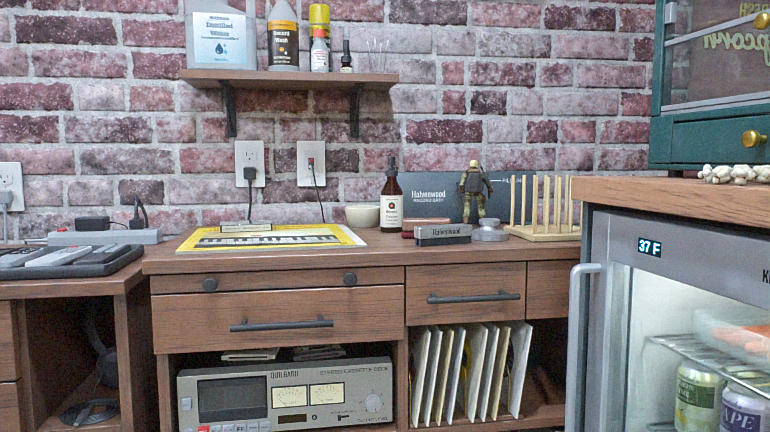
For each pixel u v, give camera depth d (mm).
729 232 625
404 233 1064
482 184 1176
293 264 893
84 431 884
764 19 628
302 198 1335
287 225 1242
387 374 986
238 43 1121
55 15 1204
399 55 1341
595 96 1433
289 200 1330
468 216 1200
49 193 1238
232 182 1302
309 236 1065
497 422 1018
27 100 1209
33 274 842
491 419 1018
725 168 604
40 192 1235
